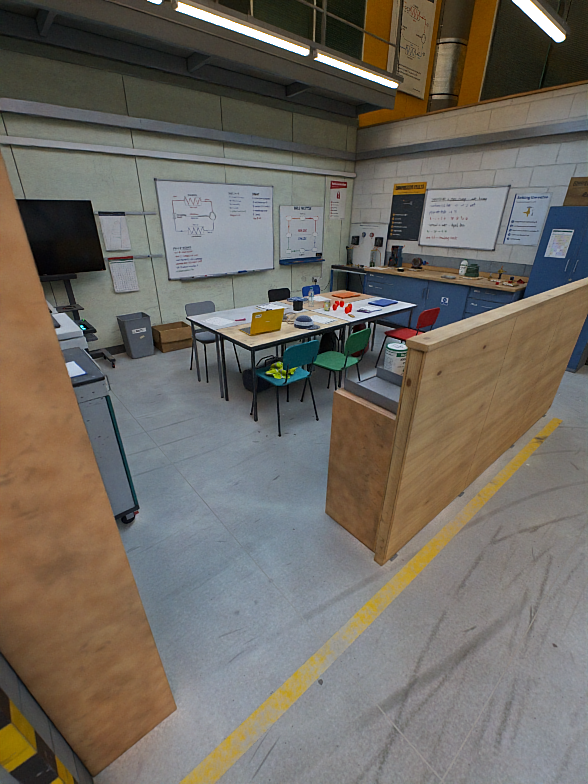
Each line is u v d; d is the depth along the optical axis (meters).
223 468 2.573
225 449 2.783
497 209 4.651
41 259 3.619
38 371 0.627
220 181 4.733
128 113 3.823
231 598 1.695
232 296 5.492
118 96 3.713
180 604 1.666
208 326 3.292
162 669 1.161
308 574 1.812
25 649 0.807
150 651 1.091
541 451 2.773
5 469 0.648
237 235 5.161
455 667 1.432
